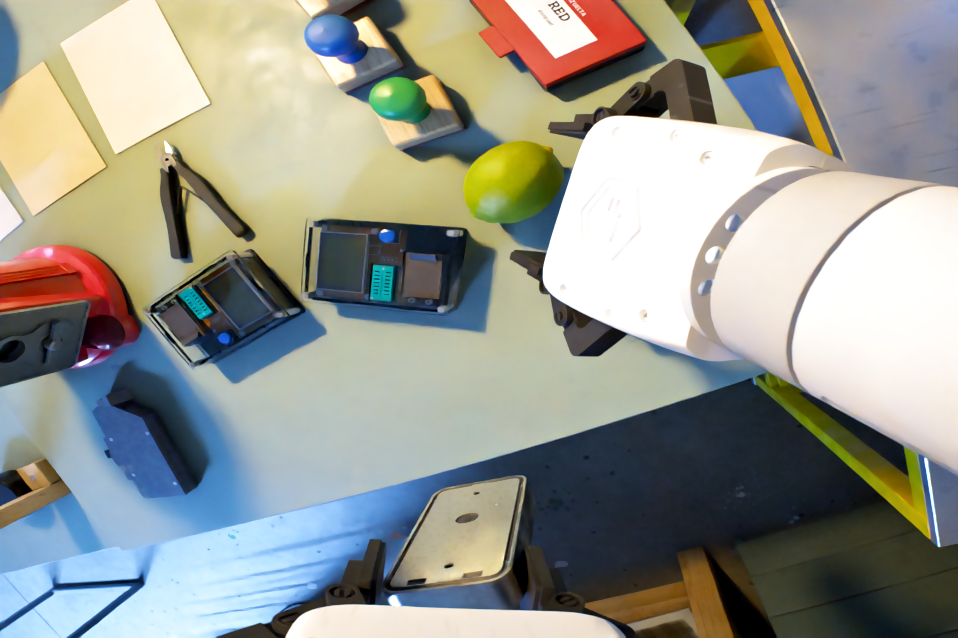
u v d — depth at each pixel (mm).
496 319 408
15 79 432
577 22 332
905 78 400
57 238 460
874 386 100
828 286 108
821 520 1208
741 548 1236
